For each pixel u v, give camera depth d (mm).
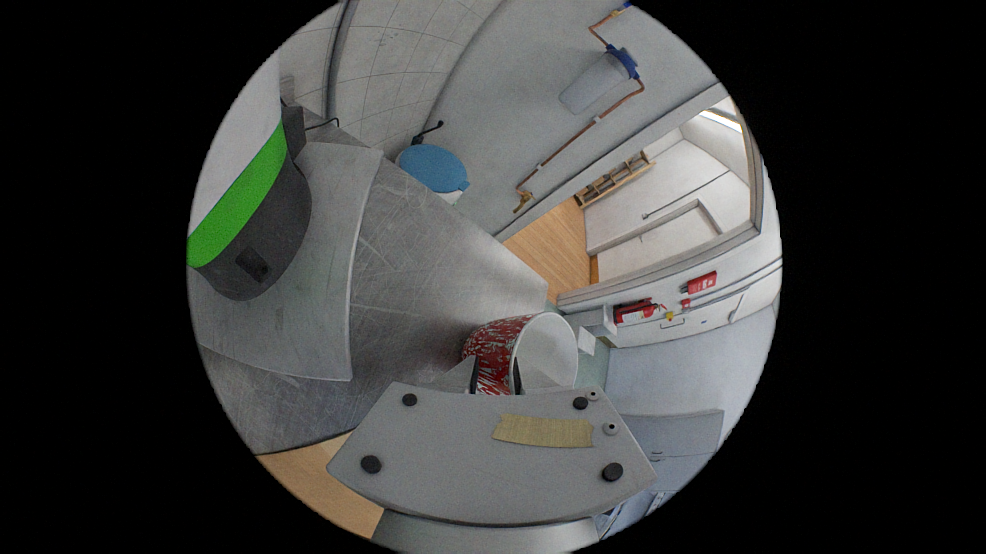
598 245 2435
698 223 1028
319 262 110
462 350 156
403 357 137
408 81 353
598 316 1341
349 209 138
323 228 118
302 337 83
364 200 150
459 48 338
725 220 610
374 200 168
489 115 611
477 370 109
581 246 2573
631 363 1743
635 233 1924
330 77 128
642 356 1654
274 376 57
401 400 50
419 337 153
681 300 886
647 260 1622
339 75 147
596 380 1777
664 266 858
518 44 307
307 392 73
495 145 727
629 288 1092
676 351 1219
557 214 2432
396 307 150
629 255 1922
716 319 728
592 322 1361
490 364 108
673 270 782
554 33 223
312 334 90
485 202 1036
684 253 731
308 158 115
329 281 112
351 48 103
